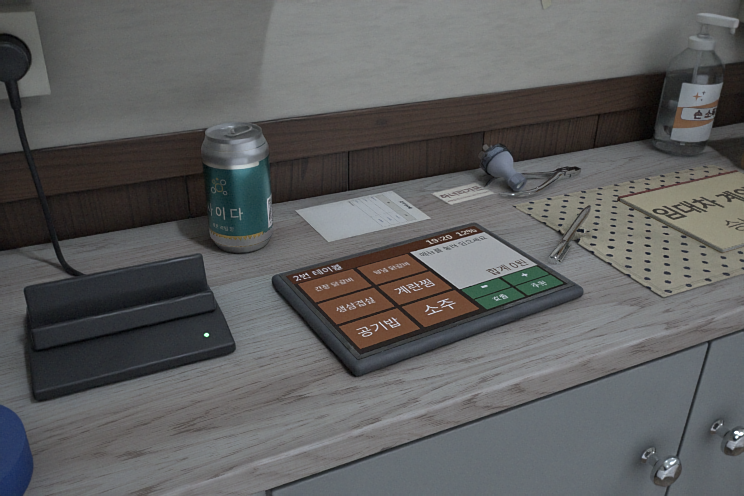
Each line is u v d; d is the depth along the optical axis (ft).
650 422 2.152
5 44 1.911
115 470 1.482
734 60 3.534
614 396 2.004
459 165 3.065
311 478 1.609
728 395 2.295
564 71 3.088
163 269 1.906
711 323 2.051
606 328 1.983
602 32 3.087
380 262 2.218
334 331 1.882
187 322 1.874
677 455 2.330
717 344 2.128
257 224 2.302
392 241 2.444
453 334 1.890
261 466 1.512
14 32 1.986
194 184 2.568
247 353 1.854
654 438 2.205
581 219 2.542
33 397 1.686
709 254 2.380
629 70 3.253
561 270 2.277
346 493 1.679
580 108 3.204
